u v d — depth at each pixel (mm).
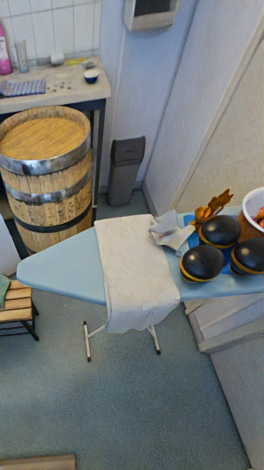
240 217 503
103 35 1125
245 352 1002
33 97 1014
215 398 1177
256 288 482
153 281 505
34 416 1216
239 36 837
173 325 1383
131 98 1379
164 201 1580
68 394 1252
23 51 1149
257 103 790
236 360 1064
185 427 1129
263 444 949
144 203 1905
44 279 541
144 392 1221
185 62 1186
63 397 1247
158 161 1617
